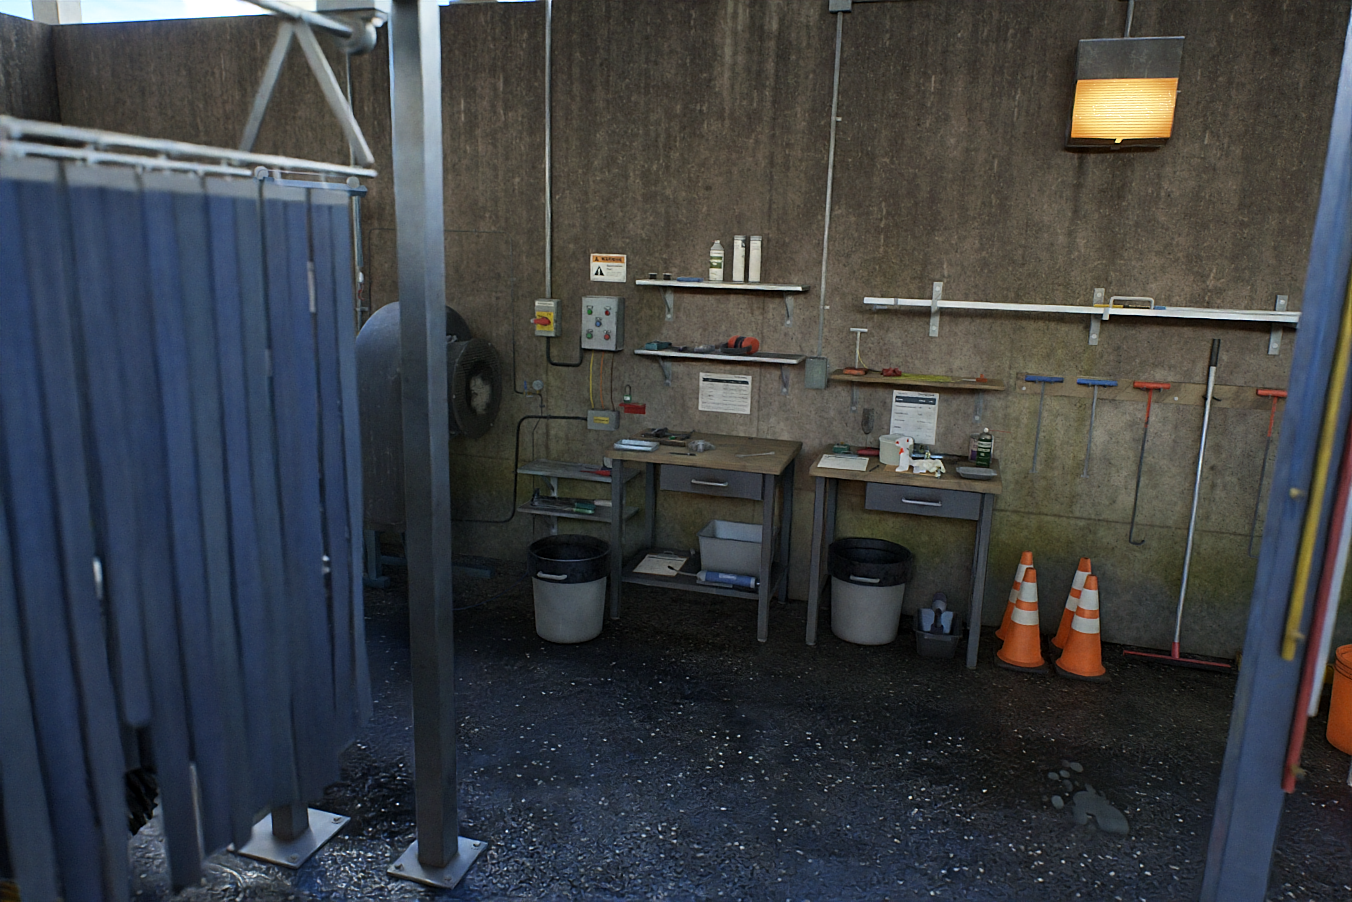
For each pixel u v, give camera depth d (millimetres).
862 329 4526
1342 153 1790
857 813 3142
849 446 4660
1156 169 4142
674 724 3691
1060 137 4229
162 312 1481
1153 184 4157
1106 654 4466
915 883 2801
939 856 2930
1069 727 3760
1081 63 3962
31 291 1270
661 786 3265
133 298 1429
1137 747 3622
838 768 3412
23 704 1318
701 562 4785
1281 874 2893
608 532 5297
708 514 5096
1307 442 1890
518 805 3130
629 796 3200
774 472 4278
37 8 5796
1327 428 1853
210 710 1649
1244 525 4320
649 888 2745
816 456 4854
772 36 4510
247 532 1712
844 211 4571
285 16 1900
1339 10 3836
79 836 1423
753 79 4575
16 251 1247
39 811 1350
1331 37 3862
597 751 3478
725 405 4942
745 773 3361
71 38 5717
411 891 2702
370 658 4191
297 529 1838
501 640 4421
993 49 4239
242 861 2810
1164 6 4013
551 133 4934
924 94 4361
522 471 5077
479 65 4977
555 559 4632
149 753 1957
